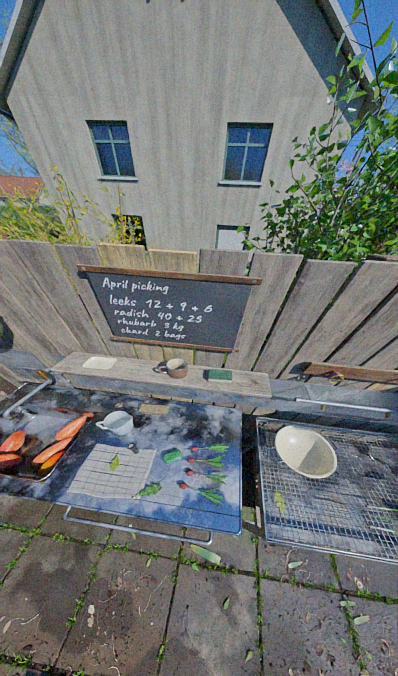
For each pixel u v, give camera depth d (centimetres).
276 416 113.4
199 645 86.7
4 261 53.7
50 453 93.9
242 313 55.0
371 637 90.5
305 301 51.2
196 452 88.2
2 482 74.6
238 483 78.3
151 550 111.0
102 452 86.0
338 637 90.1
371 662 85.2
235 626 91.2
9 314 71.3
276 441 87.9
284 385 83.9
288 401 95.0
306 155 156.9
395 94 118.0
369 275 43.9
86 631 88.2
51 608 93.0
